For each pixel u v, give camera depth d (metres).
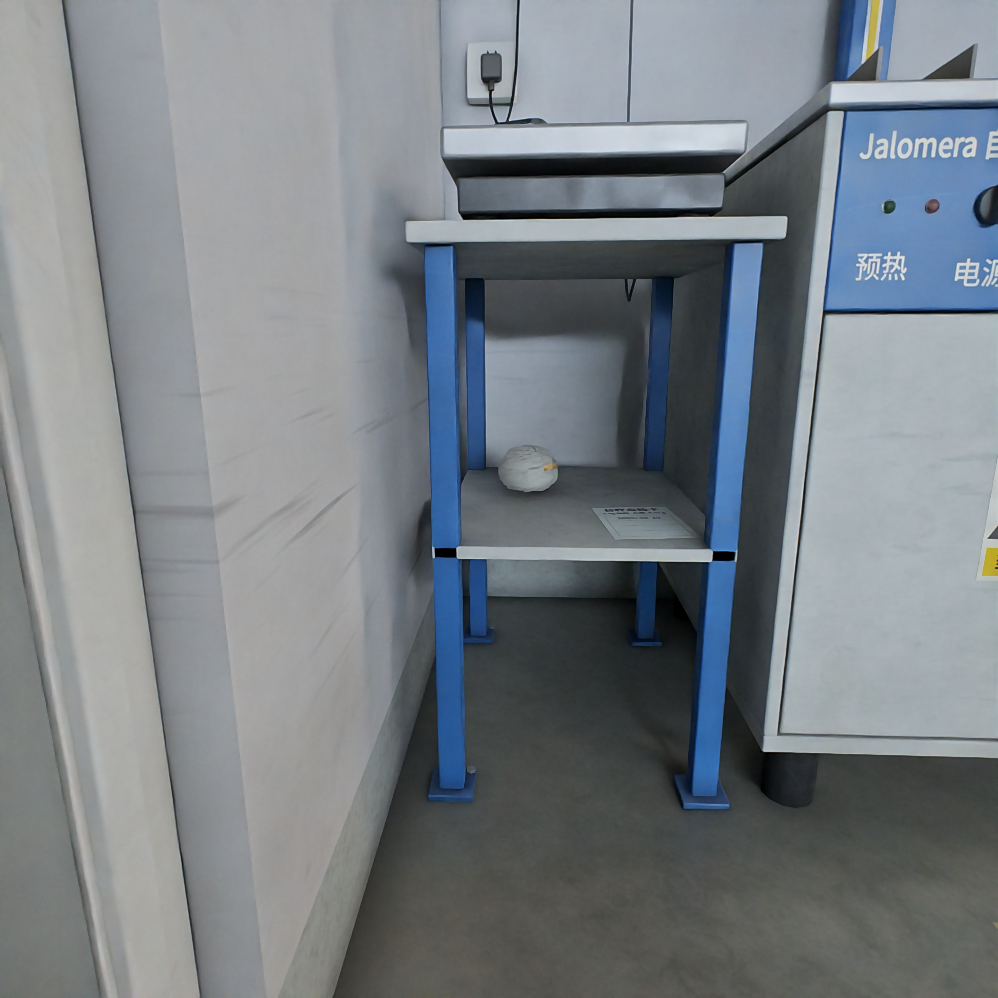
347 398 0.592
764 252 0.744
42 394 0.282
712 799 0.787
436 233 0.641
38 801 0.299
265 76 0.406
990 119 0.582
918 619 0.694
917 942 0.611
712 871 0.692
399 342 0.823
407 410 0.880
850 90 0.573
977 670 0.704
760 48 1.152
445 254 0.660
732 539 0.714
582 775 0.843
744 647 0.803
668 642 1.203
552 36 1.163
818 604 0.695
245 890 0.400
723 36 1.150
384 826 0.757
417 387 0.955
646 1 1.144
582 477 1.077
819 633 0.703
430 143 1.058
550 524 0.814
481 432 1.123
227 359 0.358
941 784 0.823
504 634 1.238
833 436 0.653
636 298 1.260
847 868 0.695
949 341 0.627
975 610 0.688
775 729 0.732
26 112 0.269
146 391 0.330
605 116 1.189
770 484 0.720
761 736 0.742
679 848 0.723
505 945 0.609
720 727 0.768
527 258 0.786
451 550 0.733
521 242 0.647
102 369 0.316
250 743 0.392
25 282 0.272
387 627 0.767
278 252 0.429
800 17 1.138
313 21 0.493
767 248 0.735
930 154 0.591
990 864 0.699
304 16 0.474
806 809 0.781
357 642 0.633
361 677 0.650
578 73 1.175
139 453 0.338
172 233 0.312
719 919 0.635
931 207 0.598
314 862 0.511
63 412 0.293
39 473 0.287
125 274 0.317
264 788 0.413
